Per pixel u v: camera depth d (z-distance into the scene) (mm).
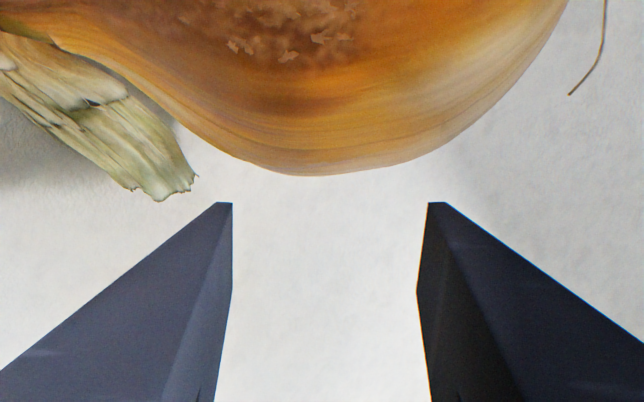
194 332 98
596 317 91
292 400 251
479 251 102
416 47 138
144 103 205
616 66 252
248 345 239
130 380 88
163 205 216
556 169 257
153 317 95
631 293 287
